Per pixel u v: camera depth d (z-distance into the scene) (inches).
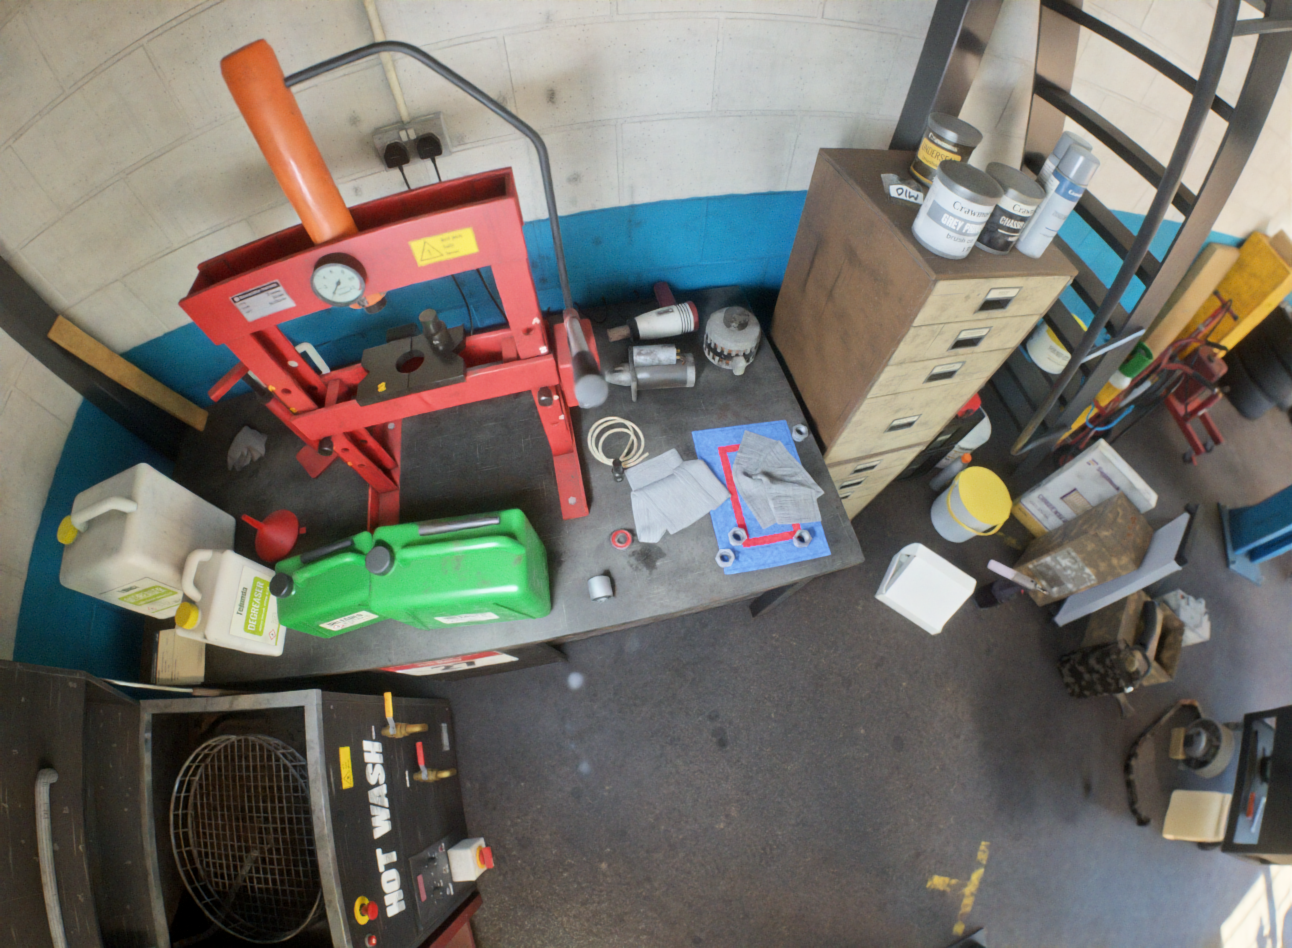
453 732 60.13
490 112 31.99
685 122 36.29
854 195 30.52
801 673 63.33
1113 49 27.46
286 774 33.83
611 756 58.82
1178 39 23.53
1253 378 76.68
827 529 39.81
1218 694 52.30
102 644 32.80
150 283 33.10
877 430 43.49
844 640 65.23
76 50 13.76
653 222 45.50
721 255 51.20
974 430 70.61
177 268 33.28
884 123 38.09
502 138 34.37
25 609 24.28
